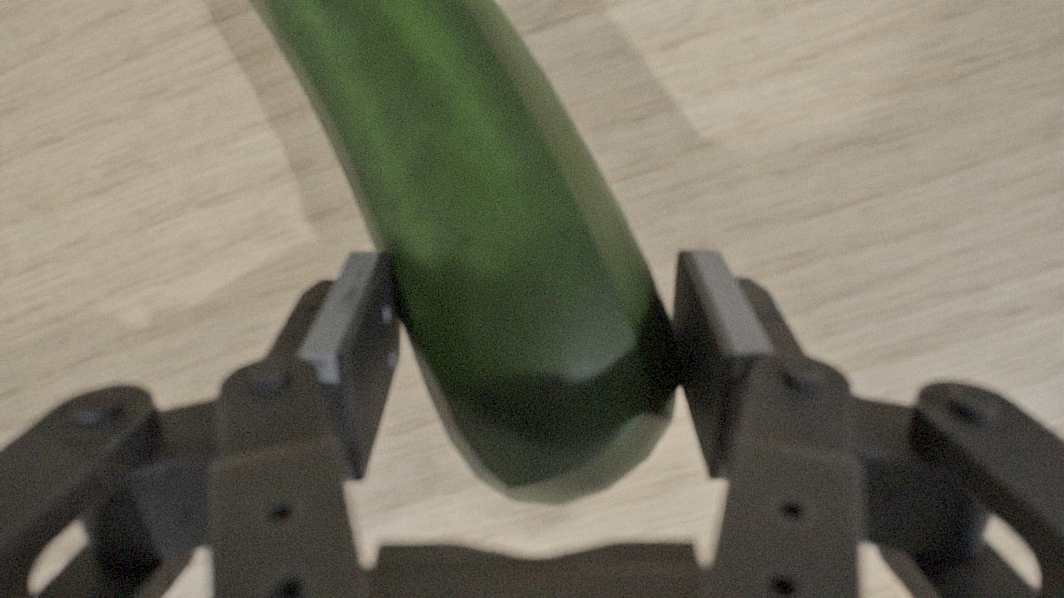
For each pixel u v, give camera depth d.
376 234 0.138
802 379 0.093
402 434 0.175
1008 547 0.160
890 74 0.165
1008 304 0.161
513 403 0.117
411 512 0.174
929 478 0.089
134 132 0.185
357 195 0.142
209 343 0.181
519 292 0.119
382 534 0.175
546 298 0.119
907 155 0.165
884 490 0.092
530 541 0.171
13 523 0.074
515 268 0.121
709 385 0.111
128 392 0.093
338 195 0.178
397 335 0.140
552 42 0.174
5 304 0.187
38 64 0.188
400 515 0.174
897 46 0.166
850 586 0.061
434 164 0.128
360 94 0.135
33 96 0.188
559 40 0.174
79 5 0.187
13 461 0.082
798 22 0.168
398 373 0.176
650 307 0.126
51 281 0.186
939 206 0.164
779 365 0.098
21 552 0.074
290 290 0.179
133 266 0.184
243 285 0.180
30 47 0.188
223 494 0.070
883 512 0.093
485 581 0.069
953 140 0.164
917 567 0.094
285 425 0.087
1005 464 0.081
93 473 0.082
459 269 0.123
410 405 0.175
